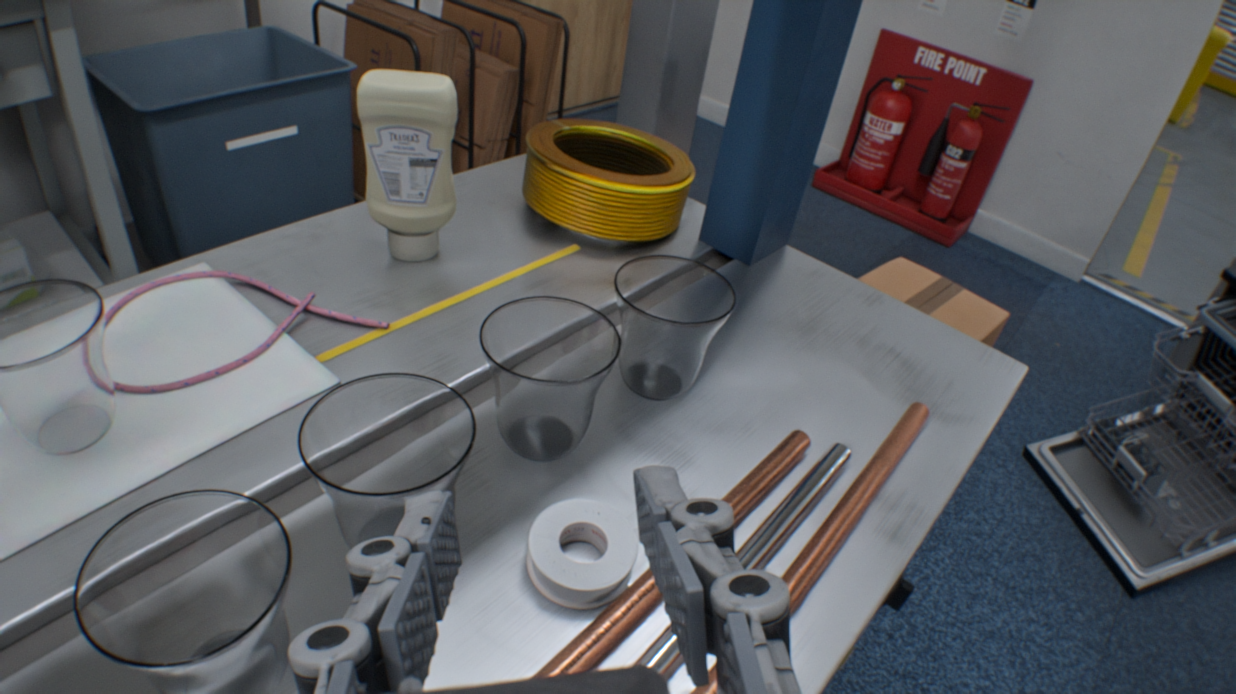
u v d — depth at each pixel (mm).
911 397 523
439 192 545
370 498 291
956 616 1311
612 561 355
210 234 1473
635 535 369
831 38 542
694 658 148
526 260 604
